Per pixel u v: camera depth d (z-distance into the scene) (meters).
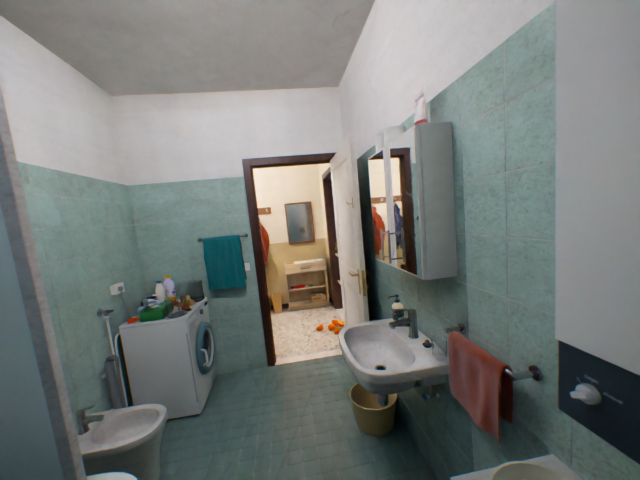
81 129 2.038
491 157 0.897
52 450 0.702
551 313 0.751
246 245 2.778
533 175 0.757
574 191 0.421
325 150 2.789
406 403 1.873
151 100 2.533
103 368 1.983
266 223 4.618
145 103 2.529
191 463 1.821
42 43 1.744
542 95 0.708
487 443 1.077
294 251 4.729
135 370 2.166
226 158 2.671
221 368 2.873
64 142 1.858
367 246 2.359
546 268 0.750
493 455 1.050
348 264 2.511
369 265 2.363
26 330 0.665
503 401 0.888
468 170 1.011
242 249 2.777
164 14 1.606
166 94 2.544
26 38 1.650
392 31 1.482
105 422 1.699
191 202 2.667
